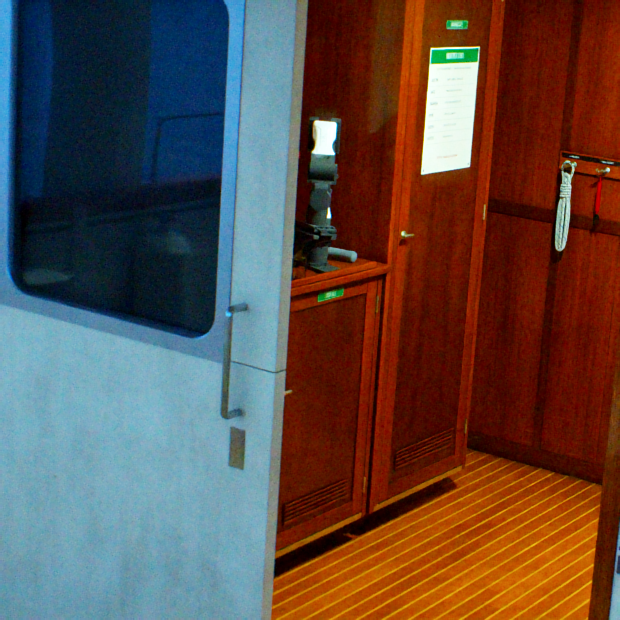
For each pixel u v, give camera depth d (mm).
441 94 4735
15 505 3426
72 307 3254
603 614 2795
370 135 4601
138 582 3281
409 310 4806
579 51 5324
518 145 5490
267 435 3055
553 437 5595
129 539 3275
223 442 3112
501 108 5502
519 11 5412
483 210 5082
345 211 4683
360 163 4632
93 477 3300
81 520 3335
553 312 5520
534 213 5492
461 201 4961
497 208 5561
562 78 5370
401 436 4901
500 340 5642
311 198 4164
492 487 5392
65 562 3377
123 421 3234
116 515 3283
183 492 3183
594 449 5521
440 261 4915
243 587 3142
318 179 4264
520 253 5550
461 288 5062
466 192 4978
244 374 3061
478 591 4535
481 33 4881
